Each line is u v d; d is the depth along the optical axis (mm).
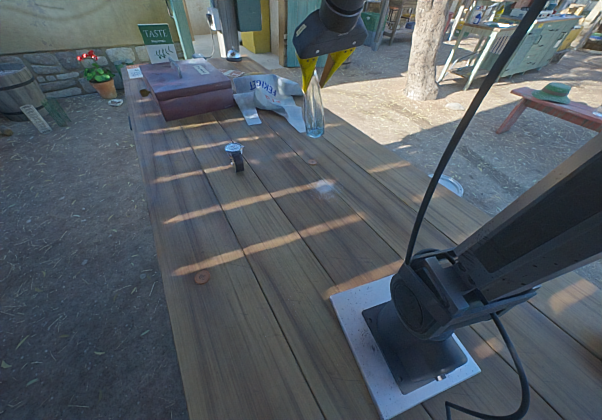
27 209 1637
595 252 112
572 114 2197
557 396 283
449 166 2188
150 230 1549
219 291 359
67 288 1260
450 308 174
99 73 2799
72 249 1427
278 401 271
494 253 151
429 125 2768
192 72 797
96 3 2577
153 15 2870
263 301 351
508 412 271
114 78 3064
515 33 99
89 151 2153
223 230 442
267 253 410
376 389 274
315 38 360
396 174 583
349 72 4085
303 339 317
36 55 2598
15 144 2188
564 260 122
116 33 2806
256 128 722
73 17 2557
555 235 119
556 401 280
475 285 172
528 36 3494
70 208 1658
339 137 701
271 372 290
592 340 329
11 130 2275
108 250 1432
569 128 2845
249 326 326
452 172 2119
